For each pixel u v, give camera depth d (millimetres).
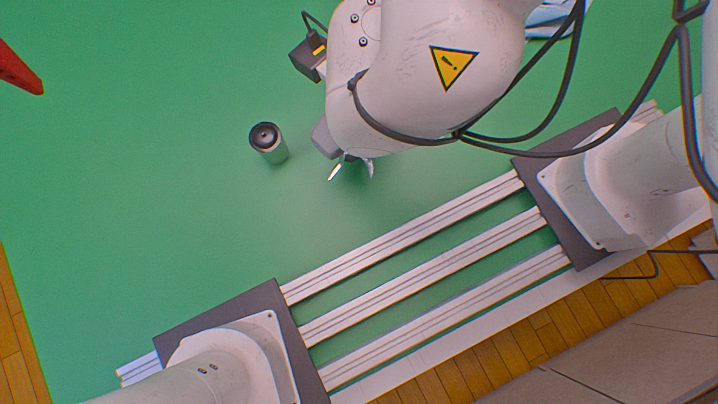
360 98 239
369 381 518
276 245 553
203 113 594
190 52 614
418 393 1315
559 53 604
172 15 627
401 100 214
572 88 593
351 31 271
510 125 583
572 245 510
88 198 570
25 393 1333
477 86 195
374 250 524
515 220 524
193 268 548
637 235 439
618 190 440
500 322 531
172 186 572
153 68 610
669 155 356
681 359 910
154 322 534
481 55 186
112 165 579
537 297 536
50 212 567
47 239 559
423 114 218
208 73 607
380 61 214
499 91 206
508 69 196
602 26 612
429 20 187
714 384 776
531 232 551
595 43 607
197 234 557
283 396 426
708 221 1413
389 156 576
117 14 629
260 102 596
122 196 570
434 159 574
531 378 1264
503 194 531
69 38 622
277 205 564
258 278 544
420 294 536
